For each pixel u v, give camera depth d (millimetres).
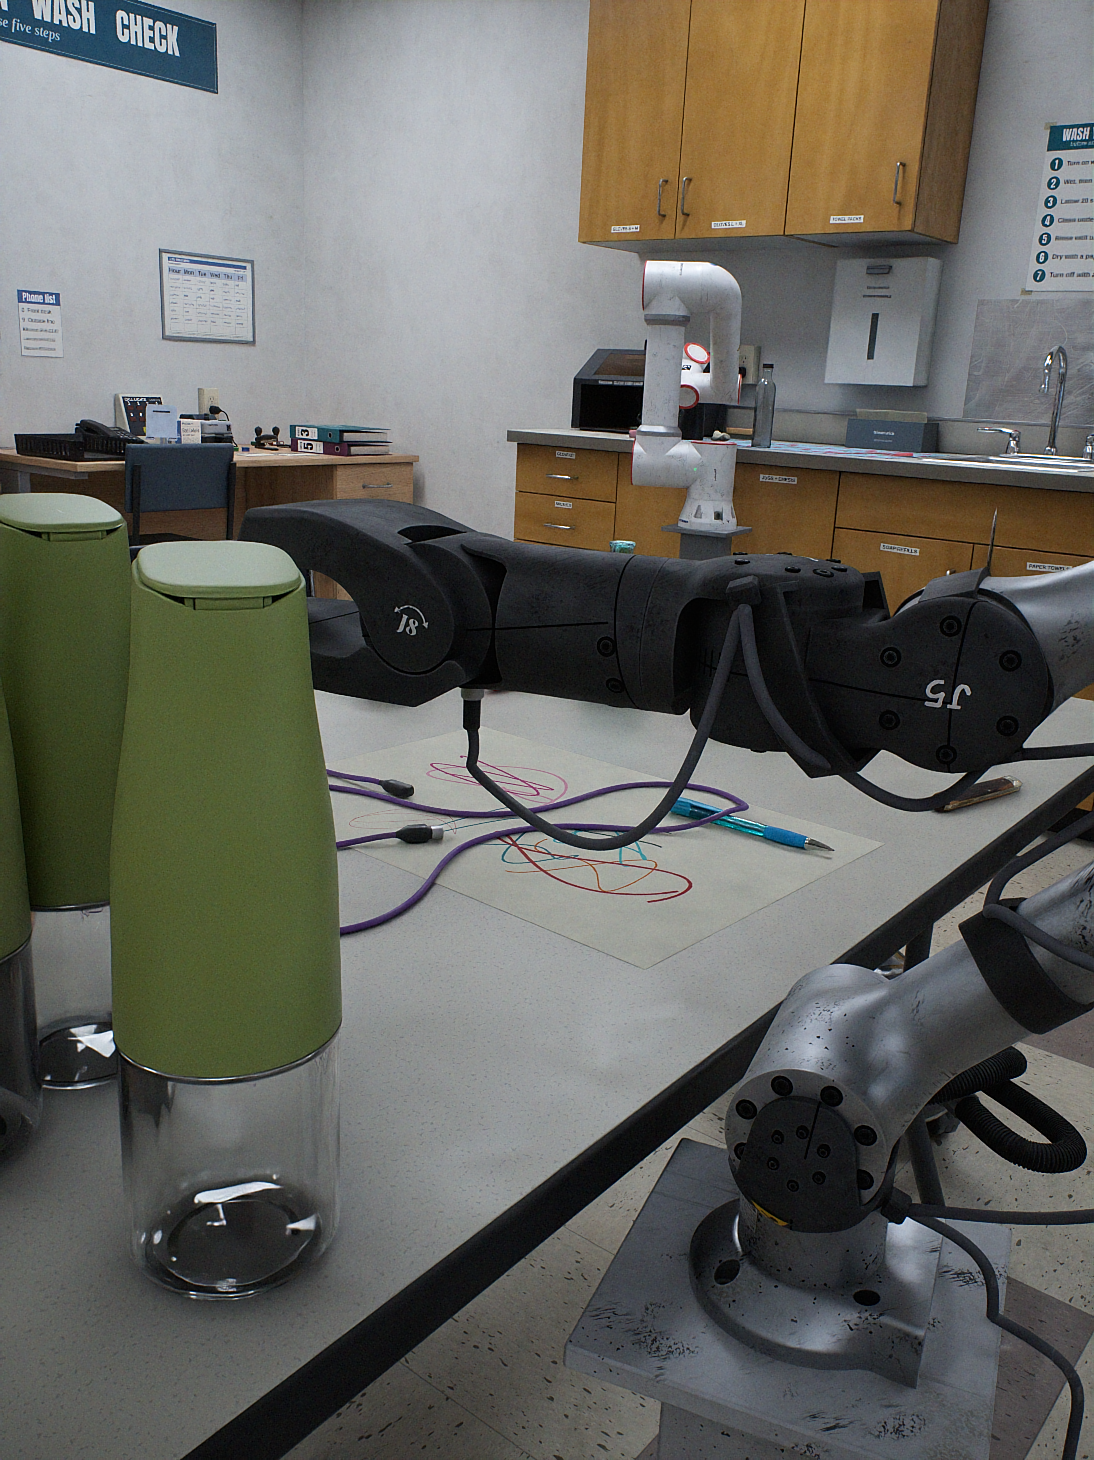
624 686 512
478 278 4703
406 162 4819
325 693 1285
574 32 4250
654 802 998
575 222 4388
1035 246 3461
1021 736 448
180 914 400
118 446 4472
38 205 4350
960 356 3644
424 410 4998
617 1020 656
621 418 4322
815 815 986
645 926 770
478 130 4577
